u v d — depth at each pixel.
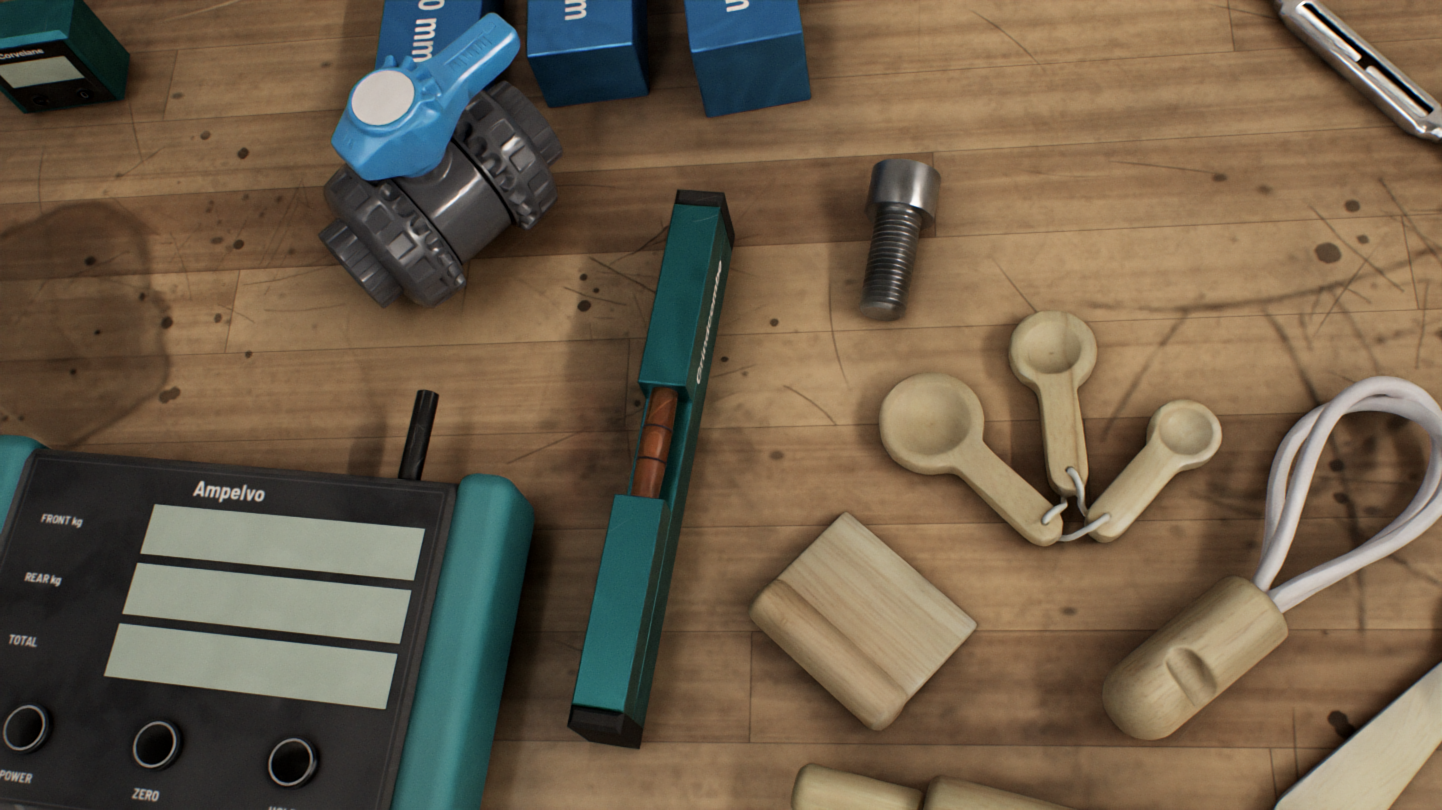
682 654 0.531
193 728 0.505
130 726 0.509
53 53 0.641
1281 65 0.588
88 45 0.649
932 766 0.501
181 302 0.629
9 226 0.662
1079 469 0.521
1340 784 0.471
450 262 0.562
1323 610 0.500
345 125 0.525
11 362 0.631
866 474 0.547
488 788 0.523
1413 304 0.539
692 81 0.632
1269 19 0.598
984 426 0.547
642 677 0.511
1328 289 0.547
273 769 0.491
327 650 0.508
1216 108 0.585
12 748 0.509
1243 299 0.551
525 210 0.576
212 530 0.534
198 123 0.668
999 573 0.524
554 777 0.520
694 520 0.551
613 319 0.591
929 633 0.510
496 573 0.513
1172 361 0.545
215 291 0.629
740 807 0.506
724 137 0.618
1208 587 0.510
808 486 0.549
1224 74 0.591
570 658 0.537
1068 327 0.547
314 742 0.496
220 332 0.620
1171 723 0.471
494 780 0.523
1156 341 0.550
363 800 0.485
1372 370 0.532
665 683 0.528
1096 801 0.488
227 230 0.641
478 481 0.523
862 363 0.566
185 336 0.622
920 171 0.562
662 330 0.541
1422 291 0.541
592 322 0.592
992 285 0.570
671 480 0.535
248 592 0.522
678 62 0.638
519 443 0.576
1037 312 0.551
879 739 0.507
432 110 0.522
